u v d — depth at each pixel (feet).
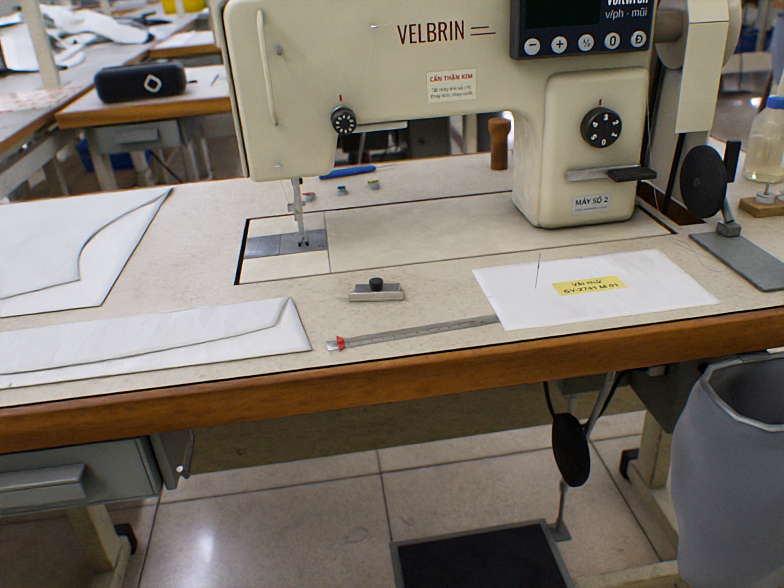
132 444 1.706
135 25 9.496
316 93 2.023
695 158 2.237
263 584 3.915
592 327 1.768
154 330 1.866
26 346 1.832
